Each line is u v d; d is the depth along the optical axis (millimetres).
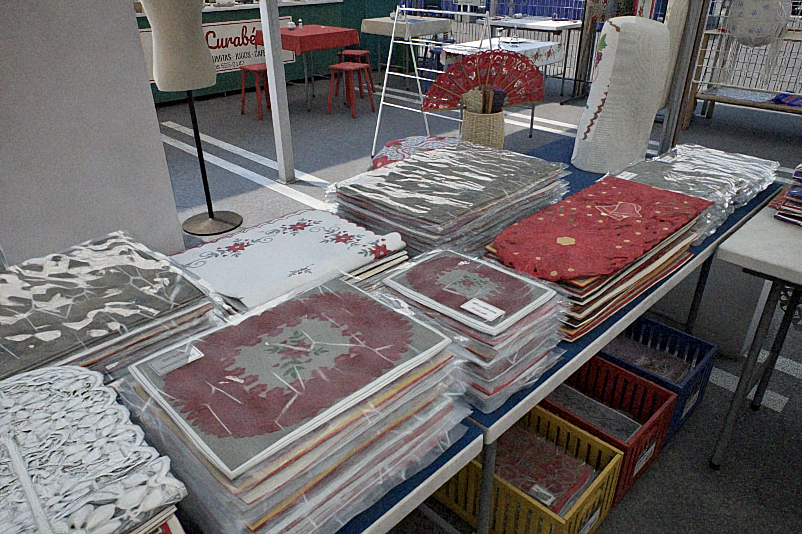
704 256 1407
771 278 1395
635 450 1587
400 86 6858
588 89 6312
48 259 1027
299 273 1070
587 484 1543
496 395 931
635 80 1761
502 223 1423
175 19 2785
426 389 785
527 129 5157
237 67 6376
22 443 565
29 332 826
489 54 2103
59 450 555
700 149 1852
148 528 497
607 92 1801
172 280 959
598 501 1501
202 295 920
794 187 1518
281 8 6512
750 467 1768
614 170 1863
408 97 6332
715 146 4673
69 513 466
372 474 752
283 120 3794
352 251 1145
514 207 1415
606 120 1831
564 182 1808
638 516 1617
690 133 5011
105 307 885
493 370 908
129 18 2477
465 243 1324
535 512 1375
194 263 1156
